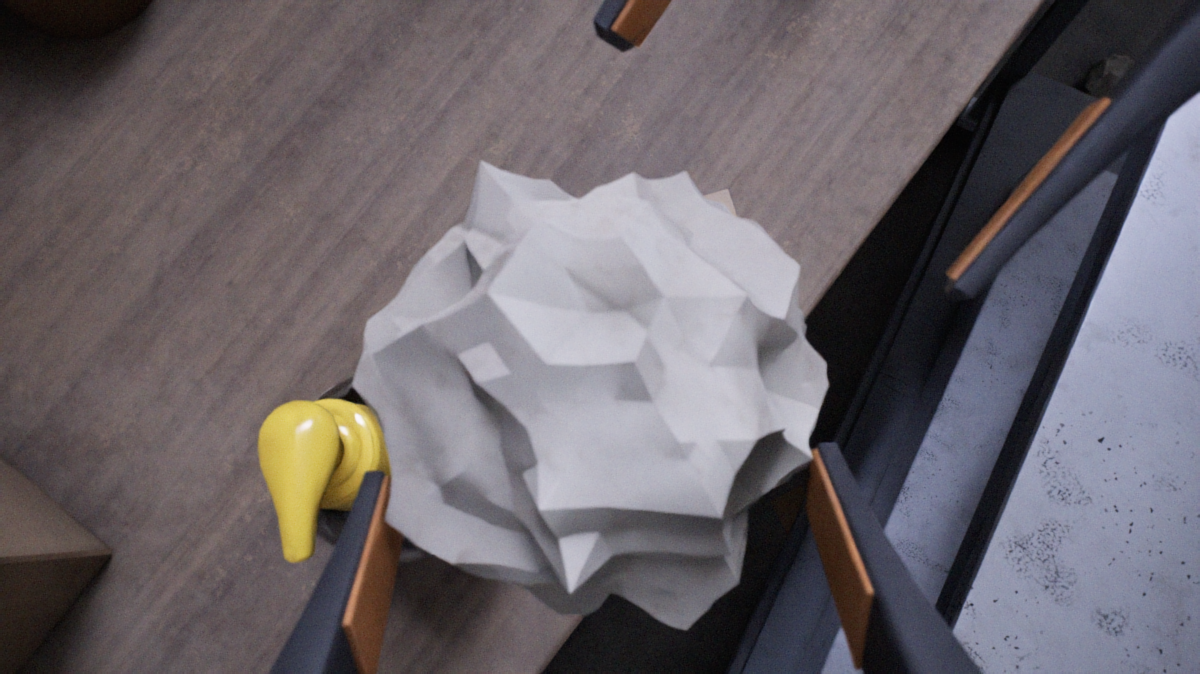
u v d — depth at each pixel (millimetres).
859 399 1011
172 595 365
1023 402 460
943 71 388
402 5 413
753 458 148
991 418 881
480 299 127
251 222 396
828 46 394
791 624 950
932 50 390
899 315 1028
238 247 394
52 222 403
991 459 873
